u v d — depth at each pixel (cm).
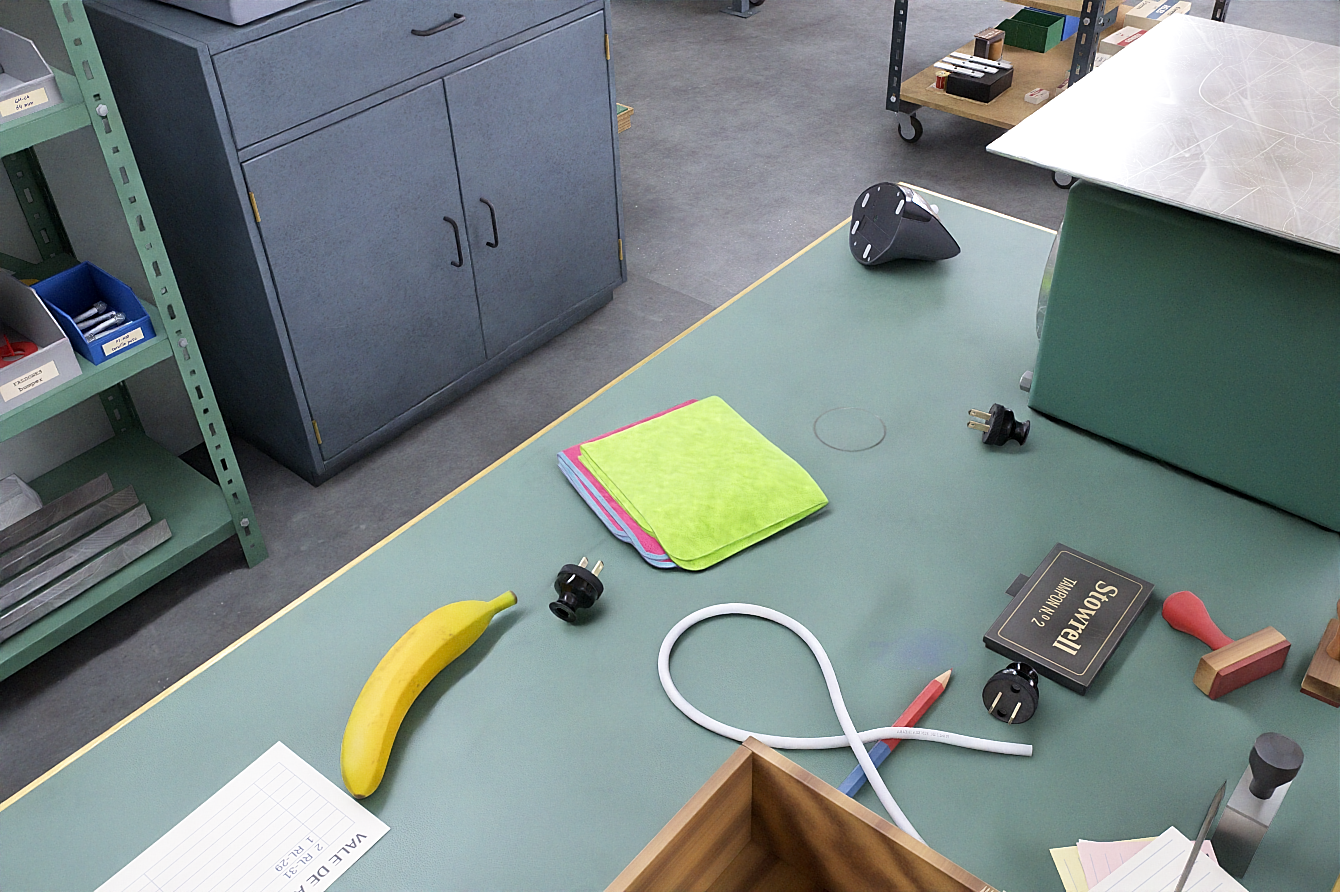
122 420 230.7
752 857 68.5
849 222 126.2
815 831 64.3
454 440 245.4
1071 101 88.8
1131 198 85.0
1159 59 94.2
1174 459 92.8
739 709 77.7
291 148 195.7
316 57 192.6
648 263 296.8
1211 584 84.8
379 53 201.6
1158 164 80.6
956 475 94.6
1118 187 78.7
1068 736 75.2
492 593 86.4
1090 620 80.9
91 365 181.5
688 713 76.8
